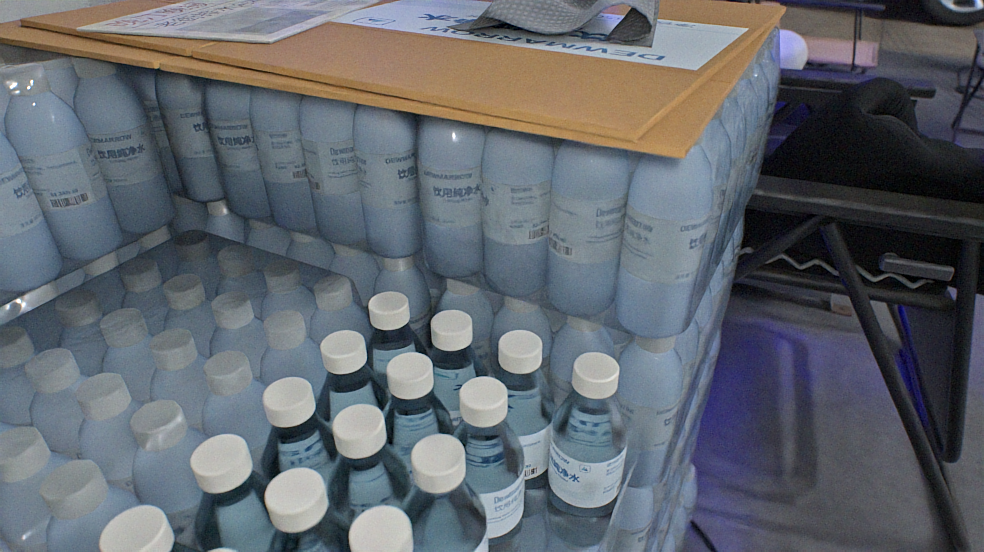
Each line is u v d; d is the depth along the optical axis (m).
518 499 0.451
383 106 0.398
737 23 0.556
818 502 1.144
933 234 0.832
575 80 0.404
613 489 0.475
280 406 0.405
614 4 0.460
